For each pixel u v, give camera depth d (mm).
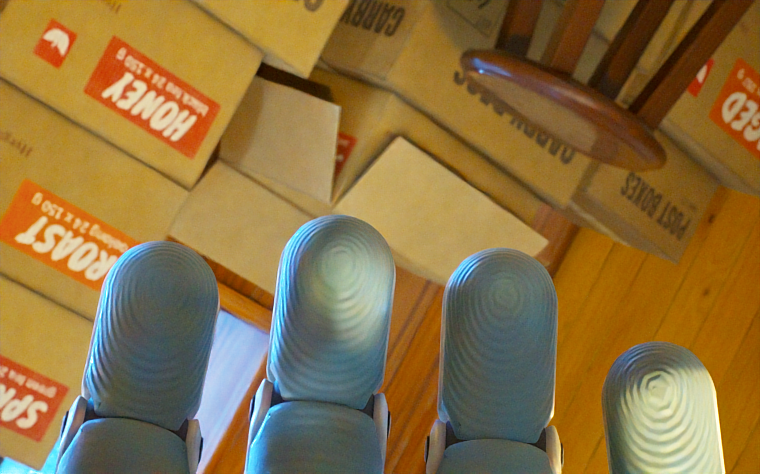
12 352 2624
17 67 2492
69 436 228
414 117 3022
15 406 2651
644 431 211
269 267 3362
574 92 2460
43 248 2600
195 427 231
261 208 3281
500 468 223
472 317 228
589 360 3760
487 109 3067
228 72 2715
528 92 2506
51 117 2559
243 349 3520
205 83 2694
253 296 3428
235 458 3502
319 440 229
